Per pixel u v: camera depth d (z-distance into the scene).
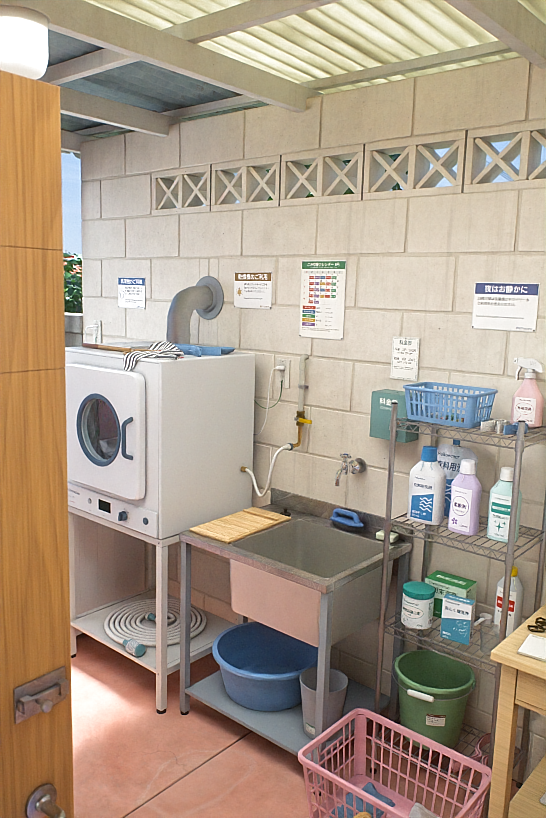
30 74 1.844
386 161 2.549
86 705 2.812
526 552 2.334
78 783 2.370
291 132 2.779
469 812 1.999
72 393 2.846
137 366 2.622
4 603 0.890
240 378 2.864
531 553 2.323
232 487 2.914
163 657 2.736
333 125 2.648
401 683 2.399
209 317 3.178
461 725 2.407
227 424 2.841
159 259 3.369
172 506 2.668
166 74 2.804
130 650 2.847
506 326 2.293
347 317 2.699
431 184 2.487
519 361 2.206
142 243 3.438
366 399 2.683
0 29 1.777
